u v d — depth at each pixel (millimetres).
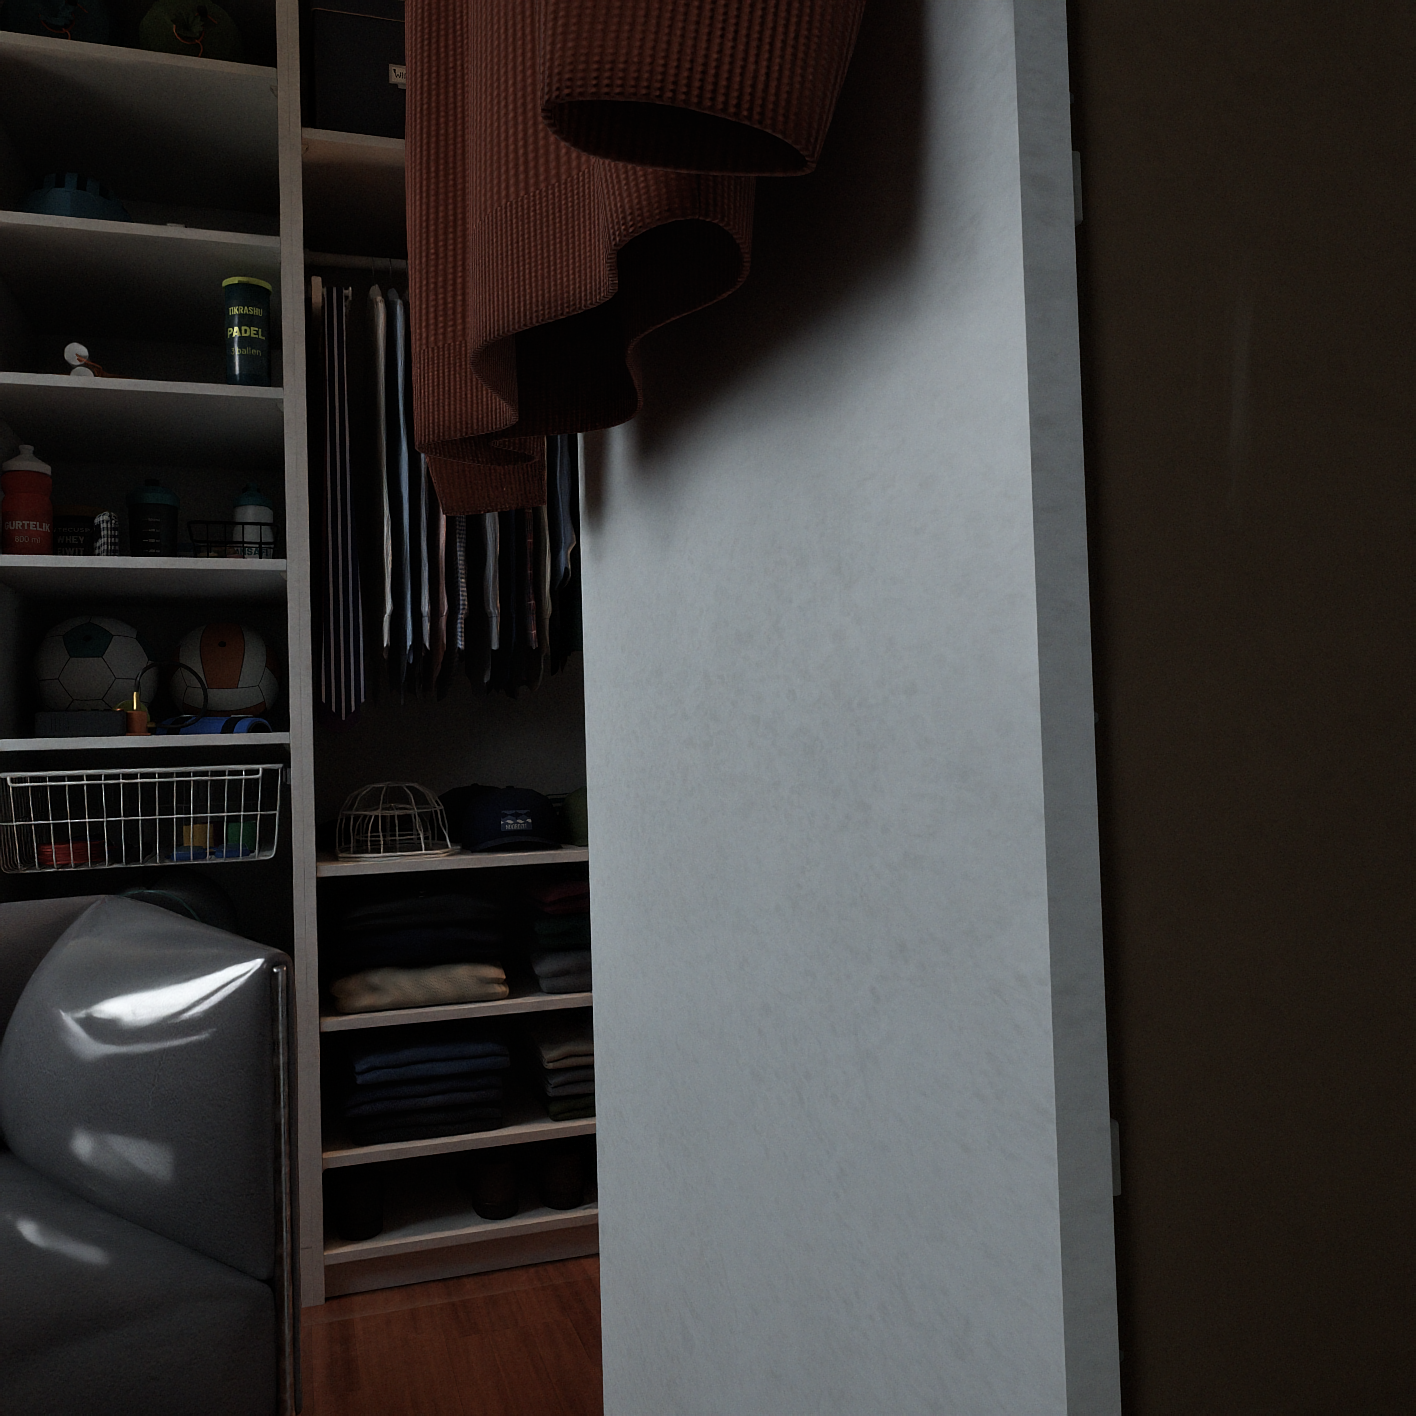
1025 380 357
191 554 2435
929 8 406
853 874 473
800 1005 526
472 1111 2137
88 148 2296
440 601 2161
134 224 1998
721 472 609
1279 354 400
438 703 2673
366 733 2623
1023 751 361
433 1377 1777
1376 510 410
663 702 712
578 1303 1998
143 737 1974
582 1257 2176
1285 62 405
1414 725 412
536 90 511
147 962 1258
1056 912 352
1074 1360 348
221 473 2552
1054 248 360
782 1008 545
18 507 2006
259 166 2387
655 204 418
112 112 2171
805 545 511
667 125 370
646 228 422
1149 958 375
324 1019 2054
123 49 2003
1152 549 381
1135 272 383
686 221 503
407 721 2651
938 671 408
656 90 333
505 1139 2128
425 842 2395
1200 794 383
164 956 1251
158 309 2339
